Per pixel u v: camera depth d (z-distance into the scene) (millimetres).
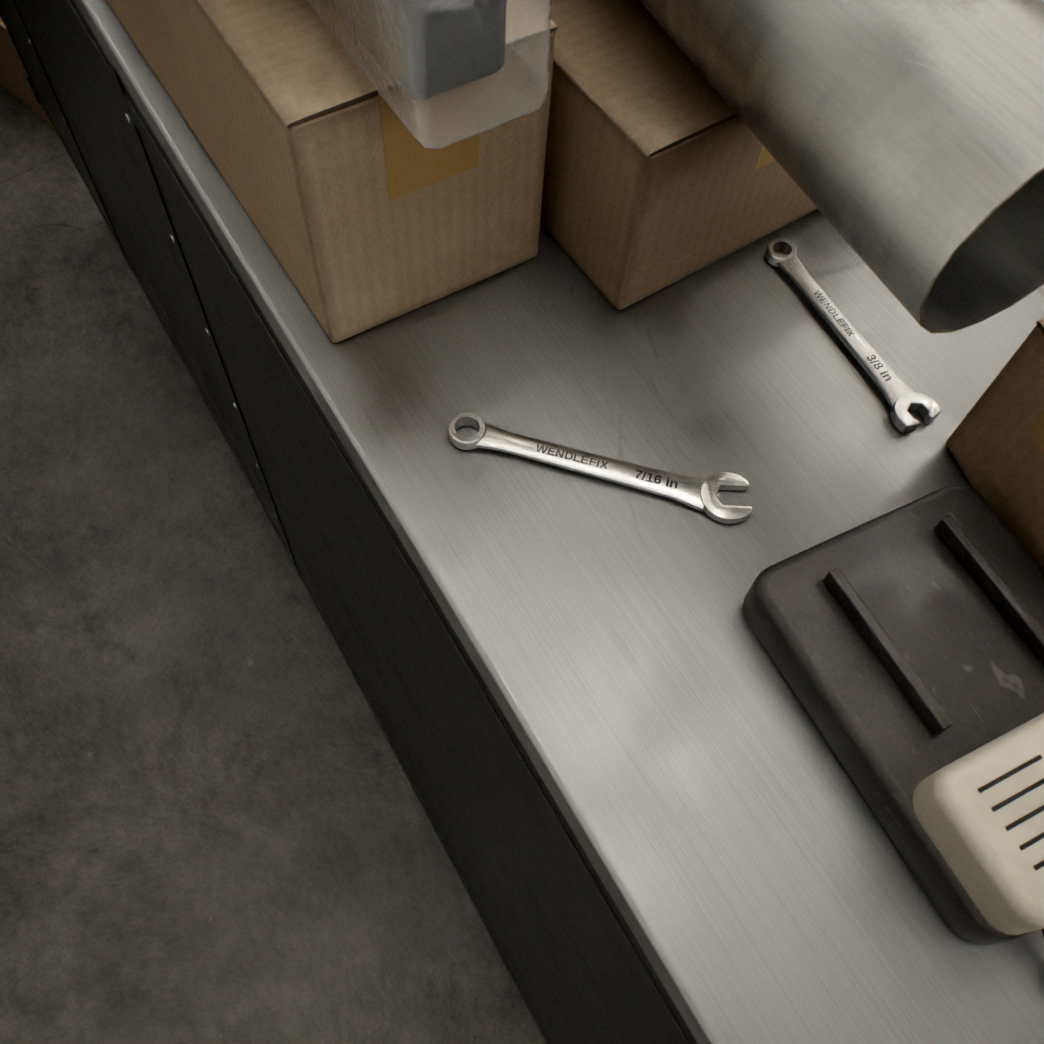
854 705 414
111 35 636
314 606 1563
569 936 598
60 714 1465
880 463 507
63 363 1765
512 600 461
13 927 1328
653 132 459
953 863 382
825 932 399
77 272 1865
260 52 424
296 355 530
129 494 1645
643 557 475
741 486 491
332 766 1444
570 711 437
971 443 491
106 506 1633
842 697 416
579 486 493
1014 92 337
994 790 374
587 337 538
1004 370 457
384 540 553
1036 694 420
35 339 1787
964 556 444
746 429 514
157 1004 1292
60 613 1540
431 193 478
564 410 515
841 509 493
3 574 1568
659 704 440
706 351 537
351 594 861
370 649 930
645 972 436
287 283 547
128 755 1441
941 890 392
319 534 874
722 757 430
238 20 433
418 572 509
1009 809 371
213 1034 1278
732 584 470
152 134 656
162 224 861
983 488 491
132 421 1714
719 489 493
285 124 406
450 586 463
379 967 1322
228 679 1501
